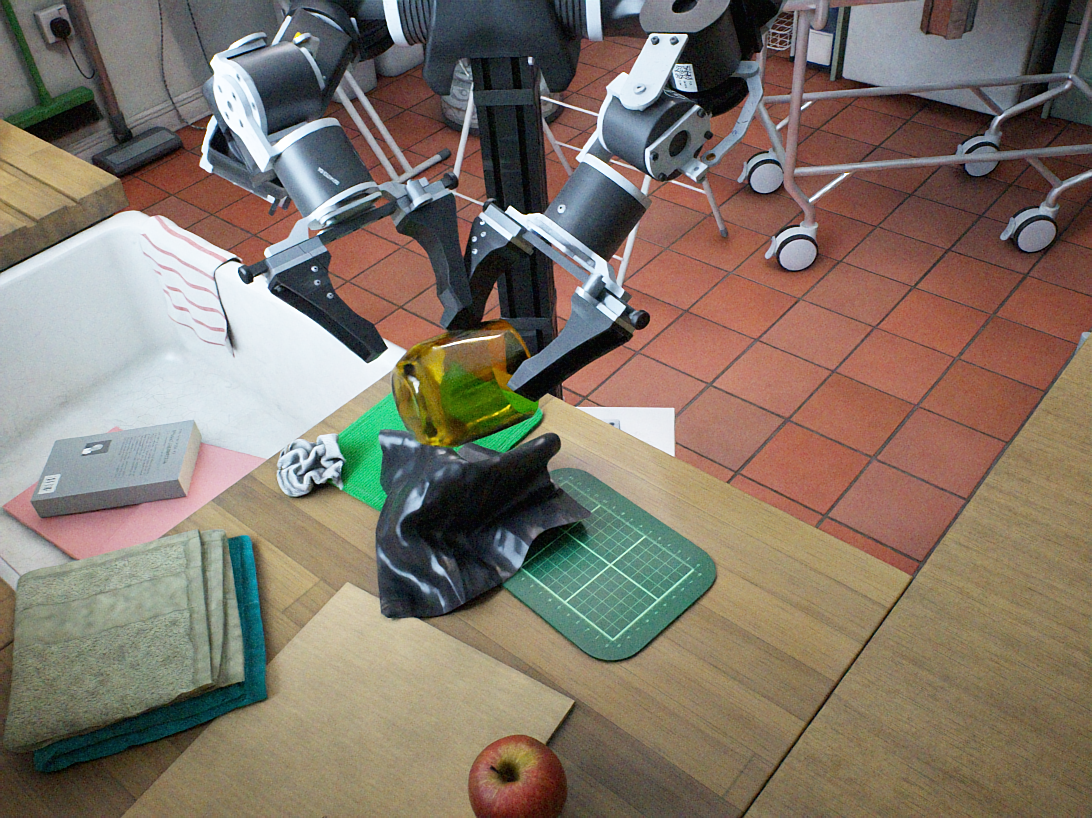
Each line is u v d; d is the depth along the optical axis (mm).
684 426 2241
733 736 697
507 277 1212
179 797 686
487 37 986
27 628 759
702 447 2190
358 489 888
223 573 804
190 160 3306
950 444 2149
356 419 961
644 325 670
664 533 831
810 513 2034
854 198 2879
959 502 2030
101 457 1272
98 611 773
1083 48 2696
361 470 905
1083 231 2688
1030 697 704
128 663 736
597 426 933
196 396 1416
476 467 798
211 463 1287
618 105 694
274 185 850
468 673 742
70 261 1309
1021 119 3150
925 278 2582
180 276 1316
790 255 2598
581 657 752
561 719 710
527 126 1071
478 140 3279
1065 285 2523
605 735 704
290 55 706
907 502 2038
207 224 3005
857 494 2063
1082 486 842
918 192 2880
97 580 796
